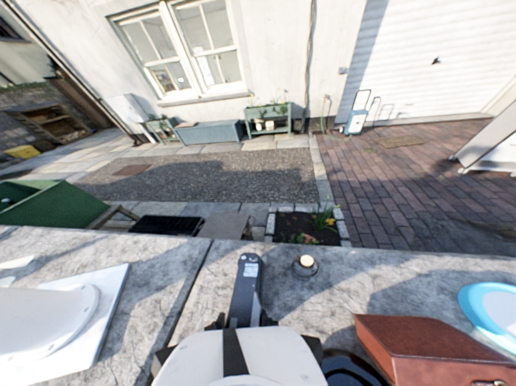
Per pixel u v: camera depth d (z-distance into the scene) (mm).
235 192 1896
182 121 3321
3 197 1034
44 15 2185
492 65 2259
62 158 3875
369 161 2030
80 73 2762
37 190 1110
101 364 218
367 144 2390
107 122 6100
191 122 3073
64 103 5217
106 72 2700
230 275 290
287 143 2807
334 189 1701
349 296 241
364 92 2716
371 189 1626
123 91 2938
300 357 95
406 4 1907
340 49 2122
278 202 1664
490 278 235
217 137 3095
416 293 232
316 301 241
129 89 2894
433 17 1966
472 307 201
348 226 1321
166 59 2517
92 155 3748
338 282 257
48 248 402
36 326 208
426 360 137
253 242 342
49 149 4608
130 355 222
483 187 1456
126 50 2420
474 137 1581
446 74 2396
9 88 4219
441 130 2431
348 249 301
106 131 5743
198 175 2337
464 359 136
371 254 285
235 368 72
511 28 1964
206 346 109
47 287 305
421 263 263
